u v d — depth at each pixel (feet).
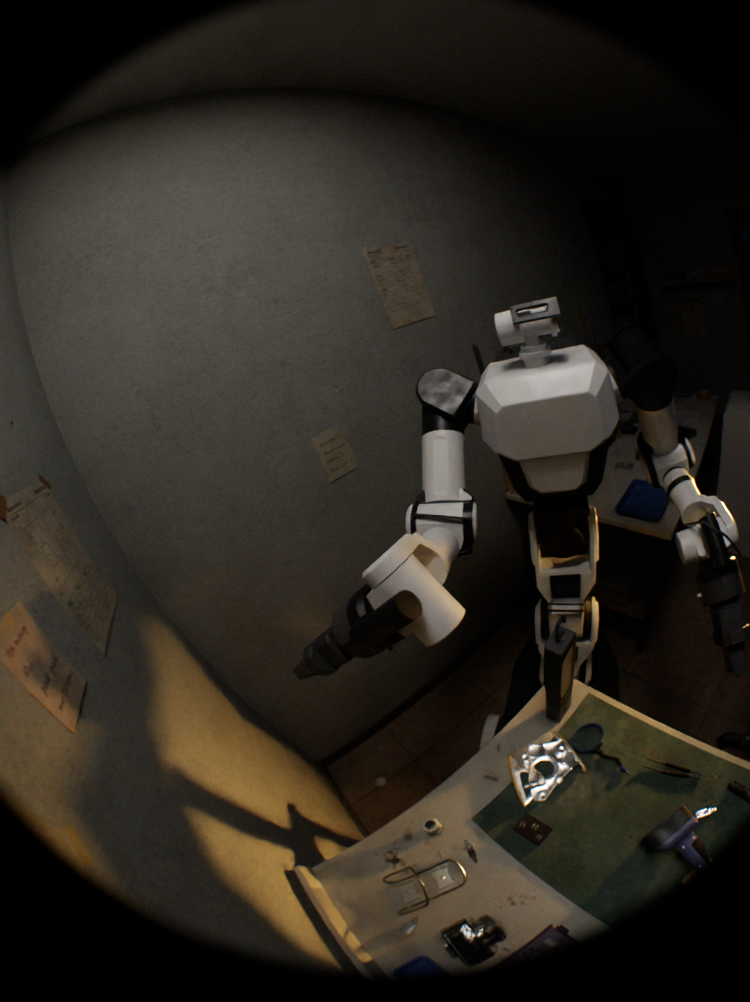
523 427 1.933
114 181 1.684
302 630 3.505
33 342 1.694
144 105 1.481
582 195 5.566
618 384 1.735
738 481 3.896
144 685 1.516
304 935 0.624
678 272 7.247
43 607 0.996
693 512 1.697
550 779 1.391
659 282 7.987
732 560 1.279
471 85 2.721
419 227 3.489
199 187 2.154
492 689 4.481
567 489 2.083
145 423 2.406
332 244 2.993
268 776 2.157
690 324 7.810
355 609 1.313
